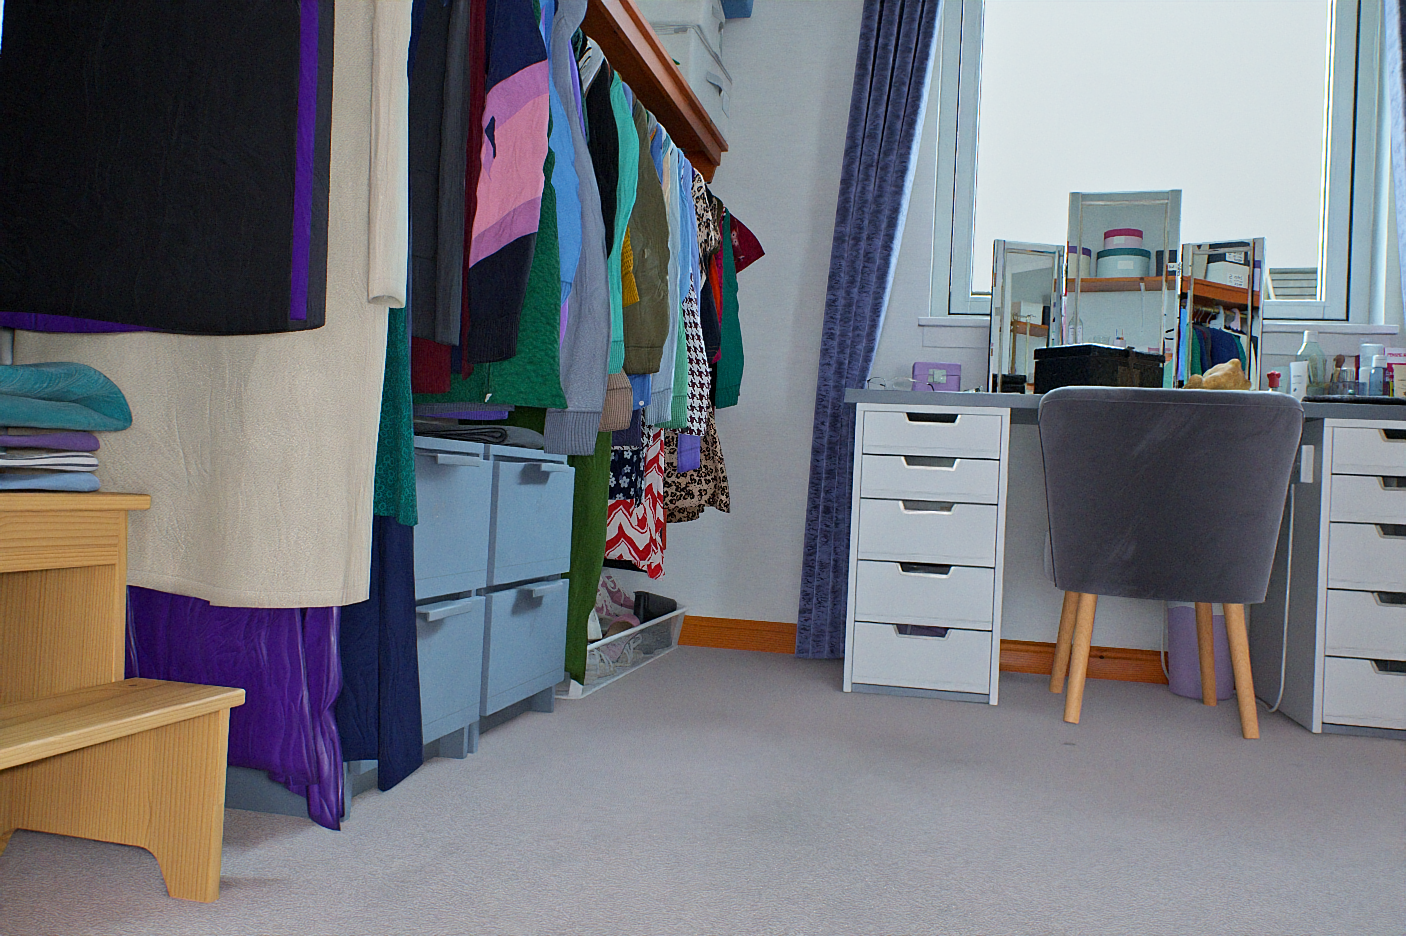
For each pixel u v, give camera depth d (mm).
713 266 3097
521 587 2095
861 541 2746
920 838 1609
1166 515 2426
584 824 1596
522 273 1621
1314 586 2552
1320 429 2559
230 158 1181
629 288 2174
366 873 1360
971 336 3281
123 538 1298
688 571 3448
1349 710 2506
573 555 2425
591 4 2439
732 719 2368
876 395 2751
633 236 2294
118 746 1278
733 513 3425
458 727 1856
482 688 1970
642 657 3090
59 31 1248
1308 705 2556
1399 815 1865
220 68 1188
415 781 1774
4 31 1250
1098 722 2534
